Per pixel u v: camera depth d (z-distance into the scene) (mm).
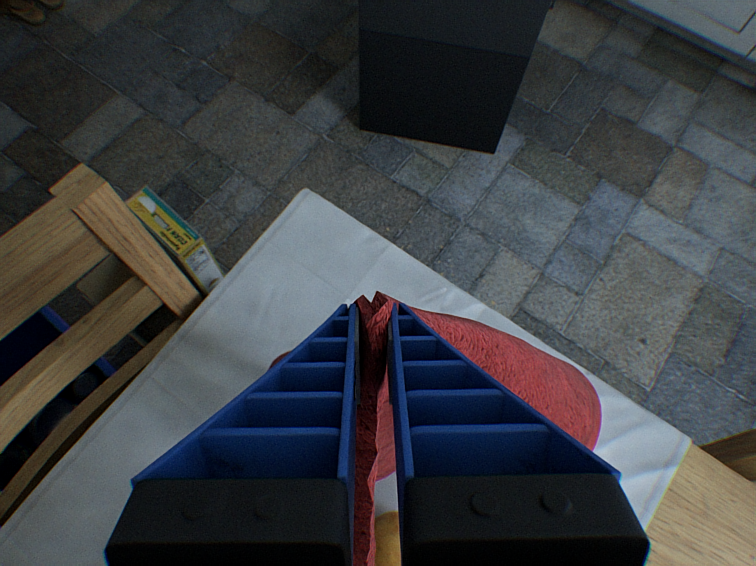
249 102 1662
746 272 1449
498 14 1161
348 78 1708
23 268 412
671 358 1346
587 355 1346
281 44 1765
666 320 1388
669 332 1375
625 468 525
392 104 1491
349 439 100
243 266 609
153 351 613
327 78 1707
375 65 1373
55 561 484
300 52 1751
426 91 1418
